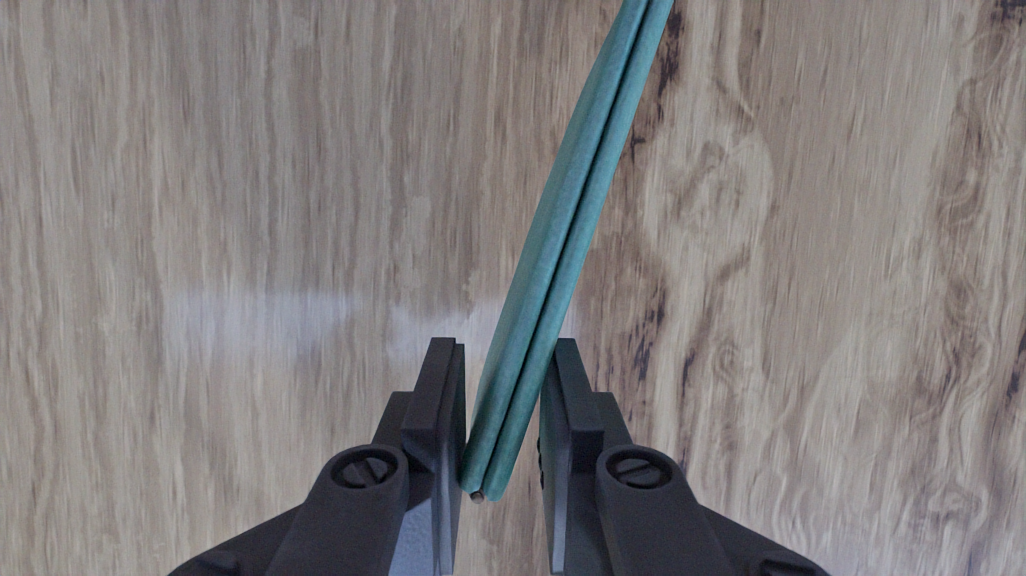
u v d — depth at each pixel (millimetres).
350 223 274
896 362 326
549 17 273
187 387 275
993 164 317
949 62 304
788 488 329
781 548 71
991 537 354
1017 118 314
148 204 261
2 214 253
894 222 313
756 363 314
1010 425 343
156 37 252
